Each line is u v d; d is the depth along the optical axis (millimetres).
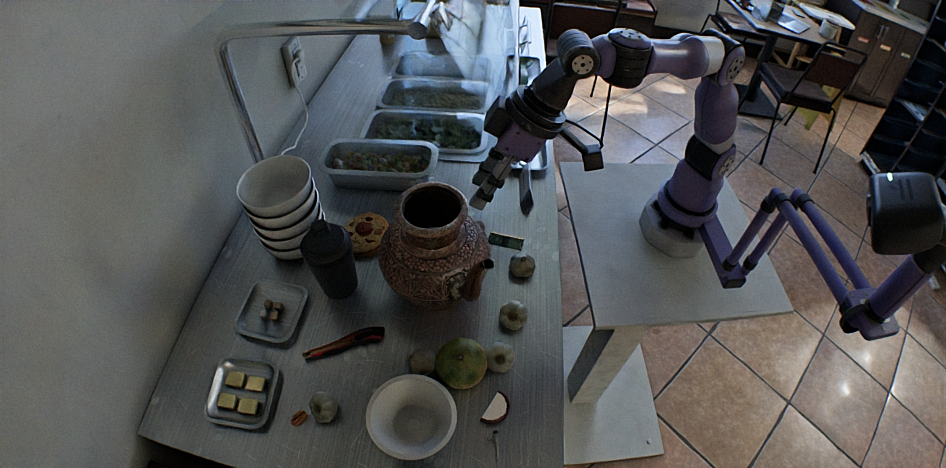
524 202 948
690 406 1438
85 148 476
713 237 724
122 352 560
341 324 740
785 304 721
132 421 567
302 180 794
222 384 647
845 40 2771
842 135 2723
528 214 924
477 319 752
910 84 1963
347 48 1471
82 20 429
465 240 695
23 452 344
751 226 584
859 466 1175
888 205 270
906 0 2669
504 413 625
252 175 771
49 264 423
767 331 1636
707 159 673
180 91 670
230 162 861
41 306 408
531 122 449
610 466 1308
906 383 1373
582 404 1455
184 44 658
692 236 775
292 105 1125
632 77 416
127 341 573
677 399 1461
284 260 833
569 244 1980
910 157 2005
